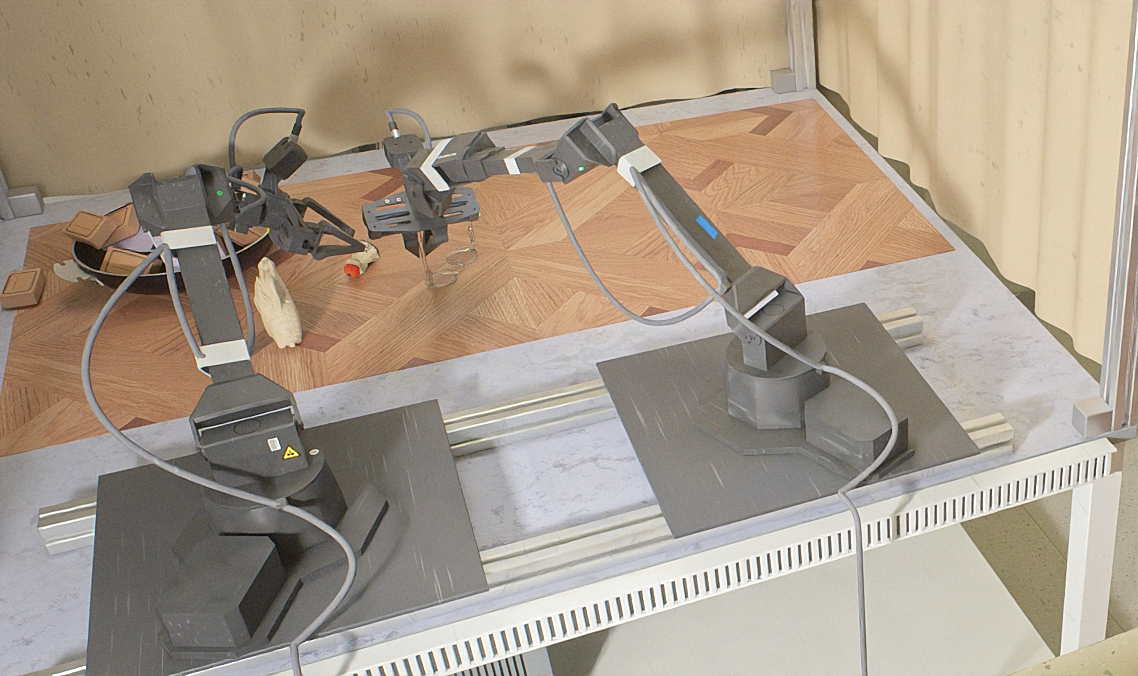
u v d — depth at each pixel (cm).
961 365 189.3
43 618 143.3
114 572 142.9
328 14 225.6
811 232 218.9
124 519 149.8
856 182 234.0
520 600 148.5
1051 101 181.6
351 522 149.5
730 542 157.8
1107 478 183.6
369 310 195.3
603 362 178.5
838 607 229.3
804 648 221.3
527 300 199.0
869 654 220.8
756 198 227.9
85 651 139.7
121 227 196.0
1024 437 176.2
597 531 152.7
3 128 212.2
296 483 143.3
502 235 214.6
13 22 204.6
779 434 165.6
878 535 164.4
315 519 140.6
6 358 182.4
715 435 165.5
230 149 181.1
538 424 171.9
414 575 144.4
